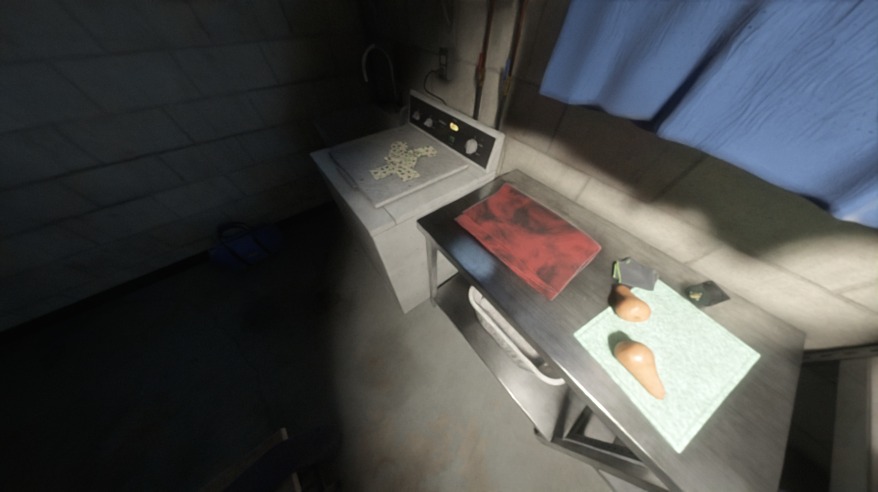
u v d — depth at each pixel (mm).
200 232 1554
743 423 426
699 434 415
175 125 1163
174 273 1618
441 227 748
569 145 760
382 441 1063
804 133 267
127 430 1075
